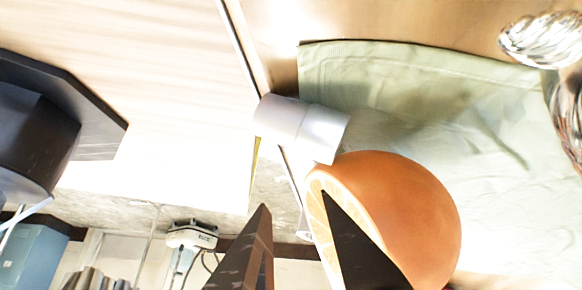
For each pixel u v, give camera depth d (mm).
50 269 3967
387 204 193
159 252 4162
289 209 3043
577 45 77
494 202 319
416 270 190
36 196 376
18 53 315
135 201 3020
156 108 365
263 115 208
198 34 274
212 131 391
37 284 3812
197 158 449
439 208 201
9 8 271
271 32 183
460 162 268
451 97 208
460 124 227
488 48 176
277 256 3801
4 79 334
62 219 4102
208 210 3286
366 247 138
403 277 123
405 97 213
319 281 3625
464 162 267
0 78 334
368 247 138
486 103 209
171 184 529
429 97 211
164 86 333
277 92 223
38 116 346
